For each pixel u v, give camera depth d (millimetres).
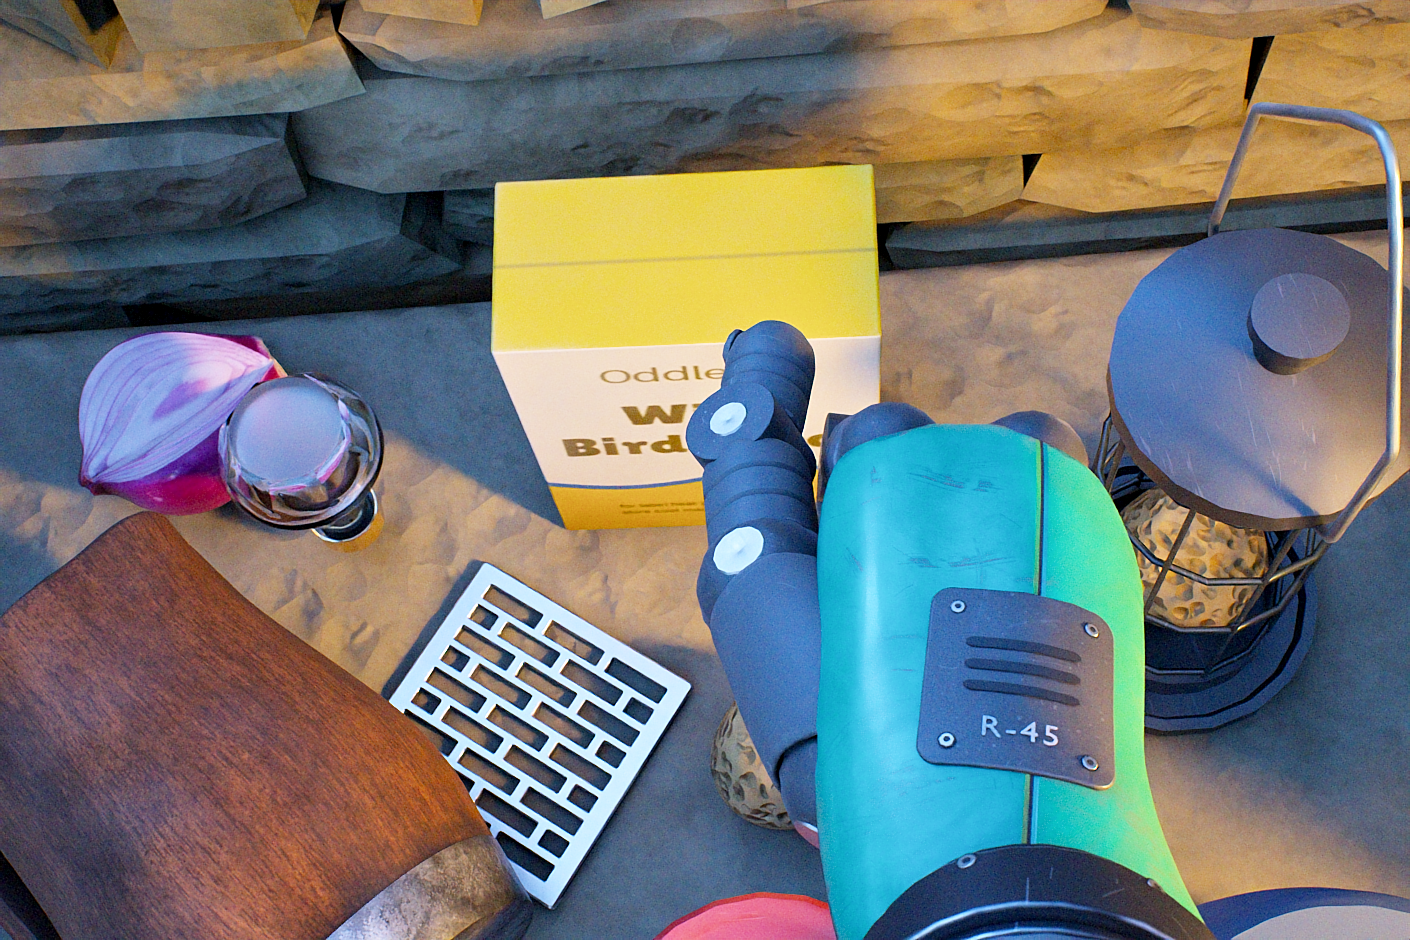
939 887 315
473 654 744
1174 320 540
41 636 635
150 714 618
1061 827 336
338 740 622
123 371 744
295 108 725
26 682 630
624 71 734
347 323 805
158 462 730
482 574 756
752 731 389
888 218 835
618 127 755
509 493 772
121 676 627
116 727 617
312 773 609
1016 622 364
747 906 584
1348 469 524
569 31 703
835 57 728
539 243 619
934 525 384
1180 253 554
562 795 722
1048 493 391
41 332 877
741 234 615
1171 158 806
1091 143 778
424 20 704
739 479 433
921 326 785
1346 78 748
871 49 727
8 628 637
